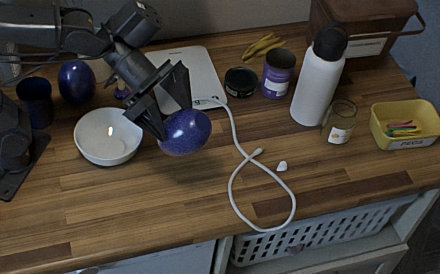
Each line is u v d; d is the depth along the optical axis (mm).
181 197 1246
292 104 1409
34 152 1269
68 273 1272
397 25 1429
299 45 1597
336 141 1357
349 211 1463
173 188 1259
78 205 1208
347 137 1356
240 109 1425
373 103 1484
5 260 1116
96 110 1298
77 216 1192
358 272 1742
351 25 1387
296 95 1374
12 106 1128
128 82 1065
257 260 1580
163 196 1243
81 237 1163
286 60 1441
